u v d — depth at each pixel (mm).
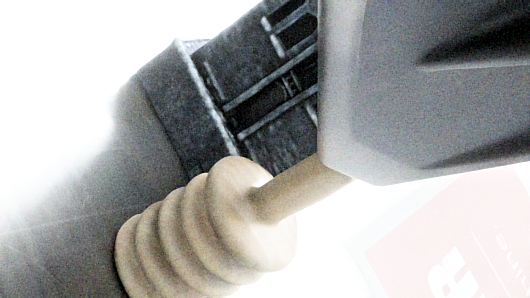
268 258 127
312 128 152
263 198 128
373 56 83
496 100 88
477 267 248
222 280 133
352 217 207
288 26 152
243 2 219
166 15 187
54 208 134
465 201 266
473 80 85
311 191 123
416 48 80
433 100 90
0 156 131
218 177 128
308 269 181
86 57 159
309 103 151
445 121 94
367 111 94
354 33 73
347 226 203
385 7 75
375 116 94
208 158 161
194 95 161
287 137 155
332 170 121
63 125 145
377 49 81
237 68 159
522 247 285
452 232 246
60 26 157
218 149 159
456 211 256
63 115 146
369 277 198
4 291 119
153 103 166
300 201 125
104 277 135
